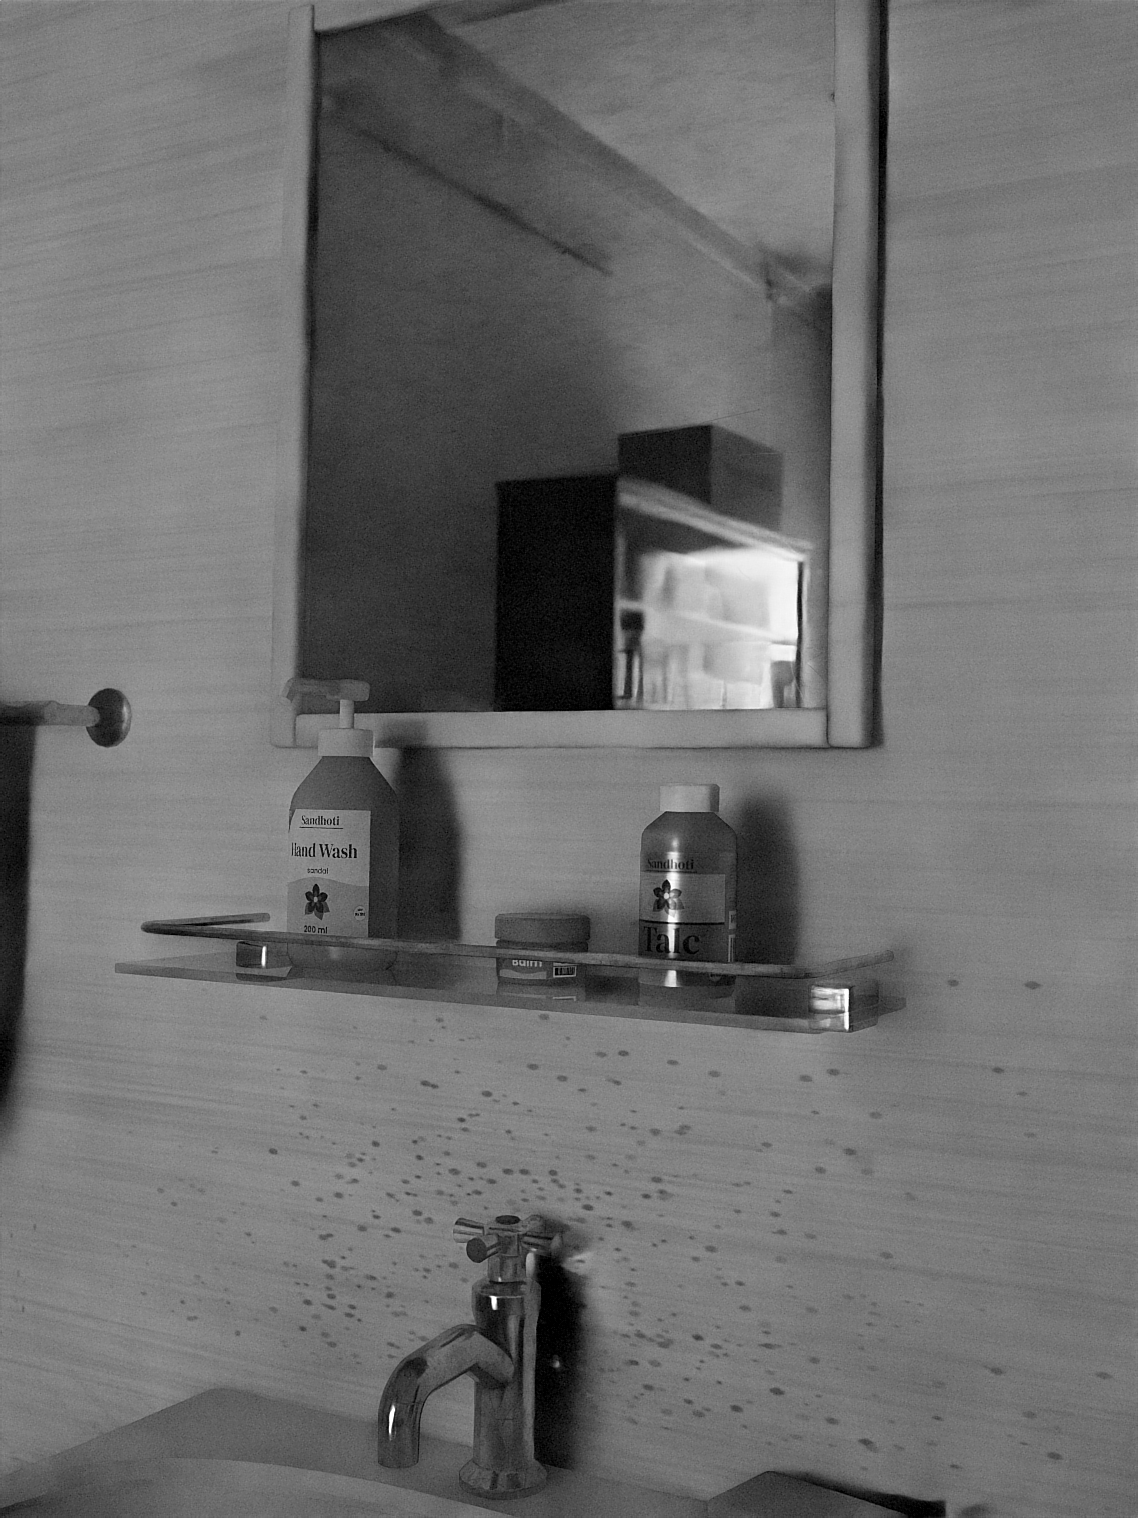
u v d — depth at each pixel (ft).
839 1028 2.759
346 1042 3.396
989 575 2.795
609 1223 3.097
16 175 3.938
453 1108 3.268
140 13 3.764
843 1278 2.877
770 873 2.966
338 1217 3.392
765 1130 2.955
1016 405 2.782
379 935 3.092
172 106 3.707
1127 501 2.690
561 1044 3.157
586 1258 3.117
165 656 3.662
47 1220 3.780
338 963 3.082
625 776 3.111
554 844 3.178
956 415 2.831
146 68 3.749
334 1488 3.033
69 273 3.842
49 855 3.811
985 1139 2.767
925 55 2.876
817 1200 2.904
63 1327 3.747
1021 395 2.778
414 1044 3.316
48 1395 3.763
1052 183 2.764
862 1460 2.849
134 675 3.704
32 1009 3.822
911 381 2.870
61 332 3.848
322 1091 3.421
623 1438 3.068
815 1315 2.899
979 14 2.832
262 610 3.536
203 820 3.595
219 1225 3.540
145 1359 3.628
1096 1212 2.677
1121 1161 2.662
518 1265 3.021
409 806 3.340
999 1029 2.762
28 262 3.908
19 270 3.922
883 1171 2.849
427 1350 2.818
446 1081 3.278
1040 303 2.768
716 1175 2.997
